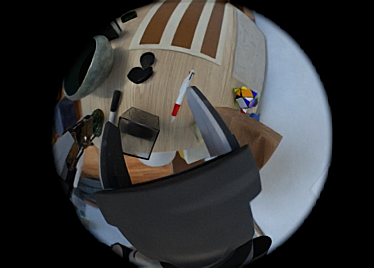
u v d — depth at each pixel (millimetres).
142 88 140
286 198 136
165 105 184
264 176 328
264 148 103
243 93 200
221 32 89
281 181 213
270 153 92
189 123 237
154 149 238
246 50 136
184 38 94
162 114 193
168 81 155
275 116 275
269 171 303
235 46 129
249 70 192
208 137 58
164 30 63
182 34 84
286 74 127
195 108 62
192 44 110
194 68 155
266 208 232
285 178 194
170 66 135
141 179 1327
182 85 168
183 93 171
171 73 146
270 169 300
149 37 65
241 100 213
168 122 211
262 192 310
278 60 122
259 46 118
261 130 117
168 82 156
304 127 114
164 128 216
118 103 129
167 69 137
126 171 55
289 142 205
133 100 145
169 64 131
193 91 57
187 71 155
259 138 111
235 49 136
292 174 158
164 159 661
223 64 166
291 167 175
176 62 133
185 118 224
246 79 212
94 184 587
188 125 240
